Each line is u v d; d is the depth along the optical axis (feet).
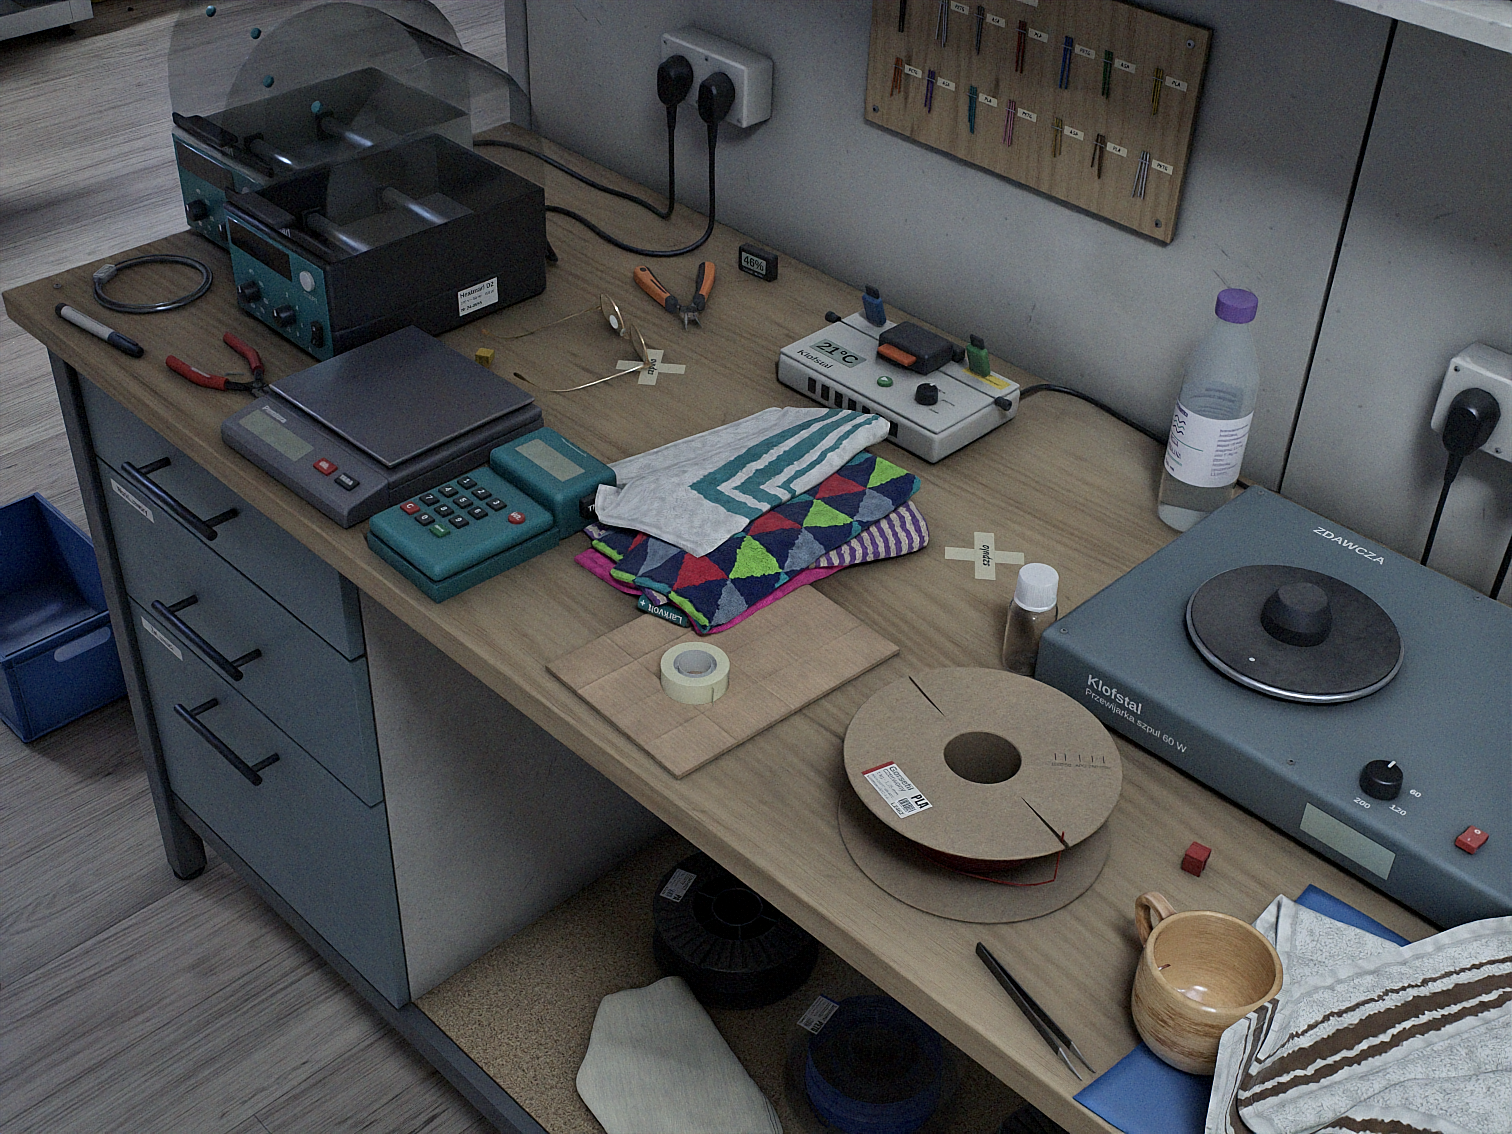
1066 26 5.371
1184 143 5.243
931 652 4.873
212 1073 7.243
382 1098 7.172
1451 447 4.812
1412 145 4.776
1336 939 4.026
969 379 5.765
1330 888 4.220
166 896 7.990
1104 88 5.365
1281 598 4.531
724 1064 6.619
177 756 7.468
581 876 7.309
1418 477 5.180
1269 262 5.241
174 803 7.766
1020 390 5.986
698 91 6.382
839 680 4.742
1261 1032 3.616
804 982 6.999
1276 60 4.959
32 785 8.520
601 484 5.191
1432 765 4.271
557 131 7.440
